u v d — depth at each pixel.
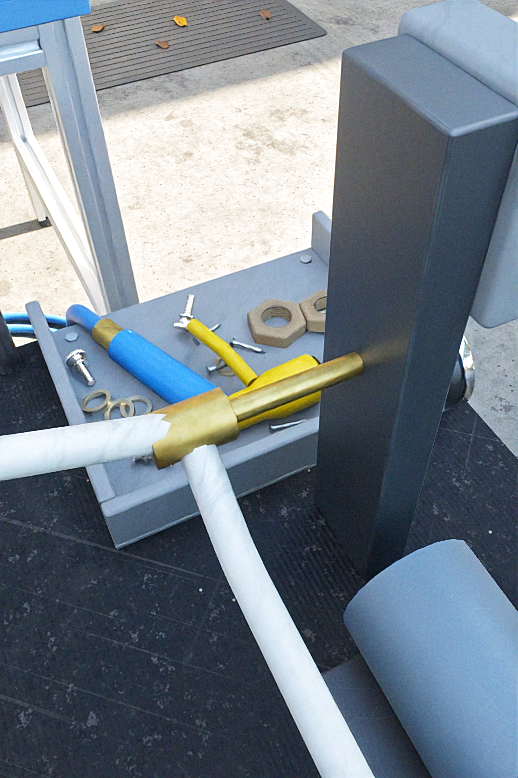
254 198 1.643
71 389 0.519
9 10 0.639
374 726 0.379
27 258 1.522
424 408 0.333
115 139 1.838
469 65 0.244
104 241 0.868
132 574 0.469
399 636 0.342
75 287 1.454
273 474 0.503
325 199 1.632
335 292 0.341
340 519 0.458
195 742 0.400
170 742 0.400
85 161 0.784
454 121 0.223
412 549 0.475
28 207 1.648
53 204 1.270
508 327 1.339
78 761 0.395
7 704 0.417
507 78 0.232
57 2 0.652
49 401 0.571
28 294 1.445
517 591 0.453
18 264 1.510
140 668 0.428
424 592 0.345
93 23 2.317
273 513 0.496
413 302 0.275
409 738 0.375
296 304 0.613
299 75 2.042
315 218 0.651
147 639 0.440
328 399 0.401
